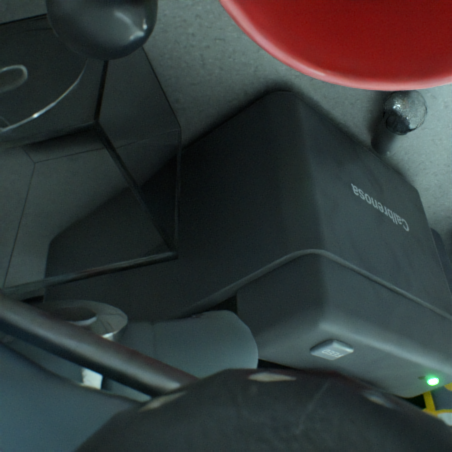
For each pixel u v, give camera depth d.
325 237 0.236
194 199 0.281
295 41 0.150
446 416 0.333
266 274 0.236
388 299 0.260
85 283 0.307
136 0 0.160
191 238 0.269
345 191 0.275
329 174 0.269
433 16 0.171
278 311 0.223
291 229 0.234
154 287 0.270
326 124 0.296
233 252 0.248
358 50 0.162
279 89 0.292
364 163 0.313
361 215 0.276
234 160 0.275
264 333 0.224
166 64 0.268
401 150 0.349
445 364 0.282
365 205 0.286
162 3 0.242
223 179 0.274
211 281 0.249
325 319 0.215
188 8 0.246
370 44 0.164
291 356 0.234
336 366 0.253
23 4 0.232
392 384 0.288
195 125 0.303
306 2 0.161
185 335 0.091
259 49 0.270
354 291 0.238
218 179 0.276
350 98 0.306
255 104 0.284
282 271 0.231
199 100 0.289
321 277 0.224
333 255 0.235
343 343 0.231
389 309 0.256
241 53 0.270
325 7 0.165
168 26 0.252
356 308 0.233
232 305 0.340
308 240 0.231
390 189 0.326
